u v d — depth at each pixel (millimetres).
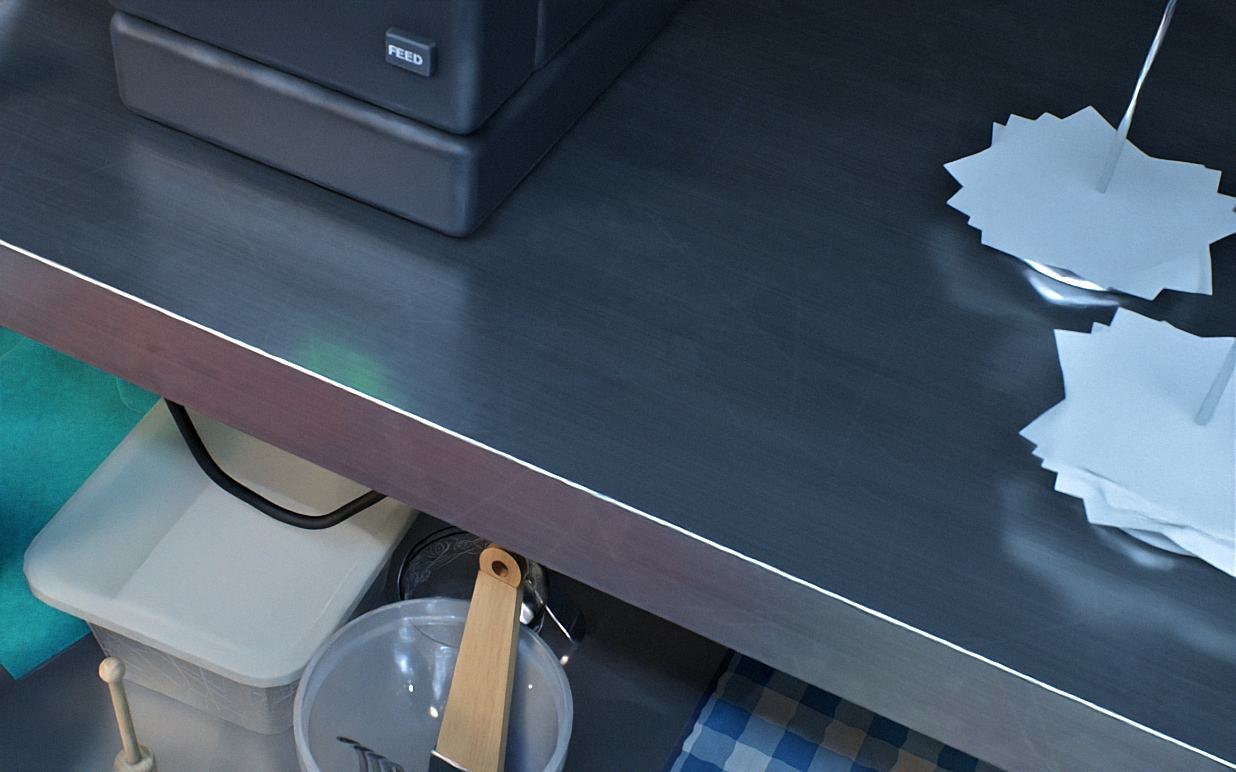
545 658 742
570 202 567
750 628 476
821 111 621
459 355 507
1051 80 651
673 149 595
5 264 533
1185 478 468
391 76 504
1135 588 462
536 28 523
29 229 532
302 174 551
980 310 545
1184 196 575
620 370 508
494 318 521
